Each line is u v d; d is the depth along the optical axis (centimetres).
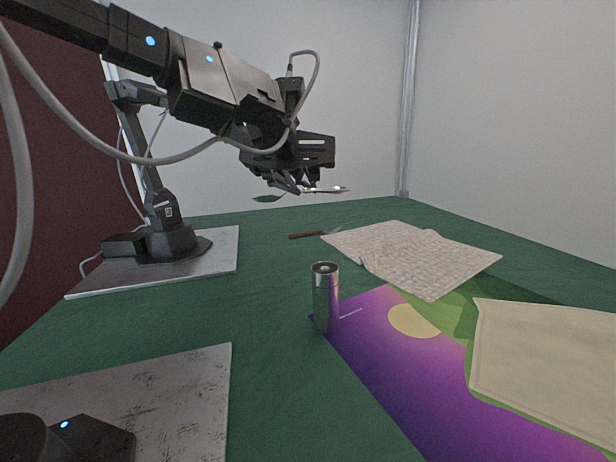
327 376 36.1
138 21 18.0
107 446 26.9
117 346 43.1
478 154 90.7
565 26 62.7
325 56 108.6
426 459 26.4
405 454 27.0
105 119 122.5
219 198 117.3
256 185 119.5
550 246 72.1
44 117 115.9
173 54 19.8
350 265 66.7
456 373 35.6
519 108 75.4
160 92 61.4
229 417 31.3
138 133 65.6
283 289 57.4
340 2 103.3
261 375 36.7
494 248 72.8
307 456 27.1
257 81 25.8
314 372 36.8
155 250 70.3
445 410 31.0
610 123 57.2
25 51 107.3
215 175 113.5
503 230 85.2
